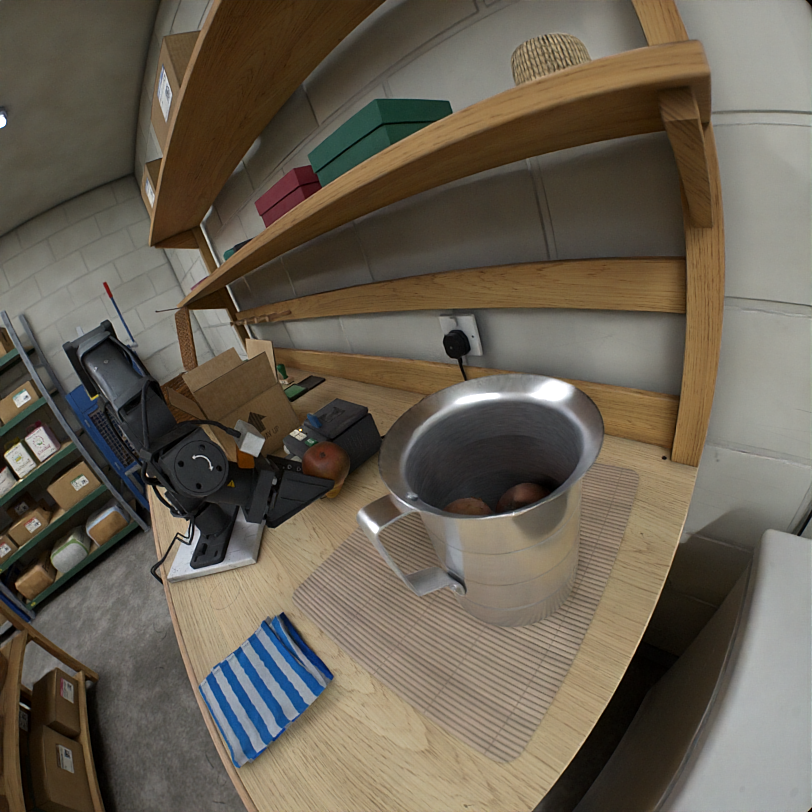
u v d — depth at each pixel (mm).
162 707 1023
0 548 1481
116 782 661
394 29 380
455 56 363
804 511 320
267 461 457
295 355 1320
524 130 202
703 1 123
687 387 358
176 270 2457
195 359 1158
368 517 235
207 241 1523
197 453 318
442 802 188
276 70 453
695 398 355
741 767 117
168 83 424
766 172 203
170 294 2587
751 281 281
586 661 263
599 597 313
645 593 294
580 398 280
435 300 640
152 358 2587
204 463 320
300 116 636
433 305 652
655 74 99
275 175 832
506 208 477
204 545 547
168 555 597
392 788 209
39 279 1801
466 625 342
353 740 258
